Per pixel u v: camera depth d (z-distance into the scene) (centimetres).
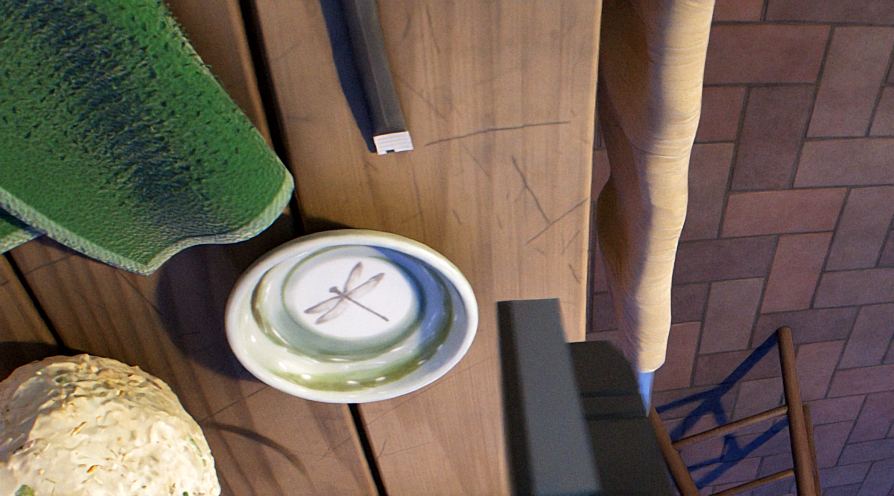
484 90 28.7
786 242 159.2
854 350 194.1
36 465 26.0
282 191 27.2
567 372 8.6
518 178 32.4
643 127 39.0
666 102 37.4
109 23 19.9
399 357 36.7
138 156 24.3
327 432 41.3
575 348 9.7
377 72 26.0
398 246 30.3
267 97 27.3
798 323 180.6
